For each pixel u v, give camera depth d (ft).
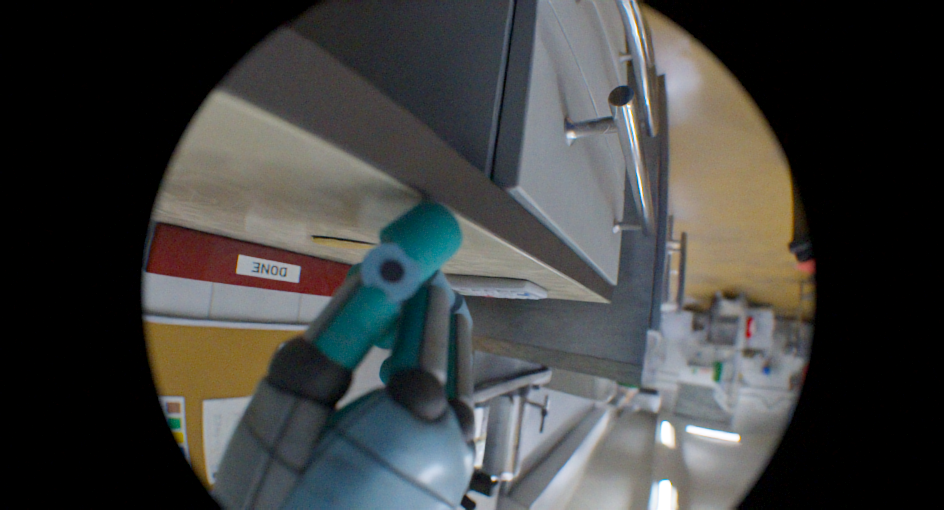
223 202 0.480
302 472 0.232
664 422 21.267
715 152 3.574
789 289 10.719
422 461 0.269
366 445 0.245
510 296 1.325
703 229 6.423
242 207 0.506
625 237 1.974
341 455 0.238
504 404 3.655
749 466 14.838
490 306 2.497
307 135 0.244
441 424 0.295
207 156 0.285
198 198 0.461
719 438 20.257
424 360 0.310
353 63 0.945
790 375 20.098
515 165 0.532
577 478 12.745
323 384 0.268
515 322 2.350
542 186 0.615
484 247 0.612
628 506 11.500
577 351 2.059
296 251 1.099
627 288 1.930
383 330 0.320
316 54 0.229
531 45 0.546
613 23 1.332
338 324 0.286
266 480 0.215
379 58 0.846
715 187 4.481
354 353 0.293
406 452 0.258
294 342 0.277
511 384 3.214
